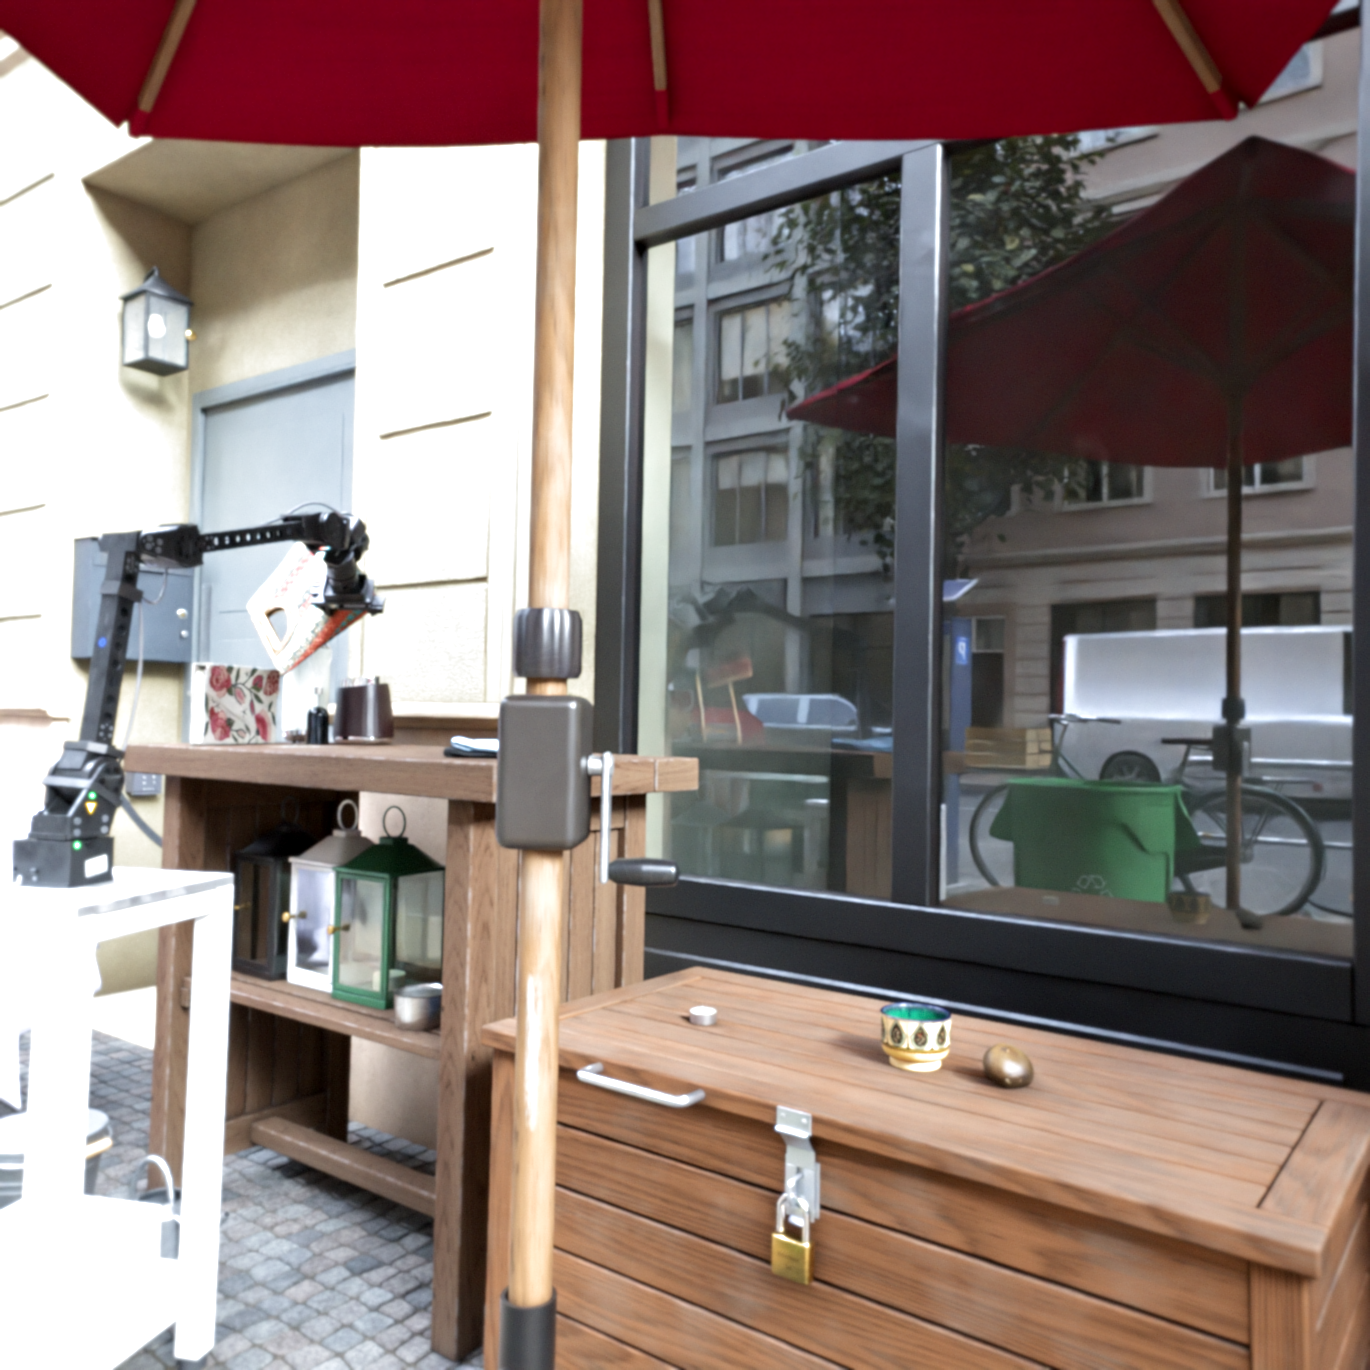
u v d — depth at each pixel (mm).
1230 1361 1018
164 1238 1963
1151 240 3467
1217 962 1855
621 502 2664
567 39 970
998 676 3700
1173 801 3364
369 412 2918
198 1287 1721
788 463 3842
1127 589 3466
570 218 969
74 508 3867
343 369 3629
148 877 1730
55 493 3923
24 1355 1502
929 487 2196
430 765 1781
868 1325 1228
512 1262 942
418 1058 2645
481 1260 1793
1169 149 3448
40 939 1476
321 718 2447
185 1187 1734
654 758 2045
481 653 2611
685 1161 1398
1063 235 3631
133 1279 1662
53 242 3997
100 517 3935
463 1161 1763
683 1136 1385
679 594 3350
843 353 4097
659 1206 1403
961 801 3760
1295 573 3196
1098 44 1784
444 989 1800
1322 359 3179
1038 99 1852
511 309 2600
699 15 1771
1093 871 3495
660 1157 1409
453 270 2719
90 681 1710
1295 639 3189
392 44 1824
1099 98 1854
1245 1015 1835
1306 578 3179
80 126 3895
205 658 4096
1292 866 3173
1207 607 3329
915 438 2218
